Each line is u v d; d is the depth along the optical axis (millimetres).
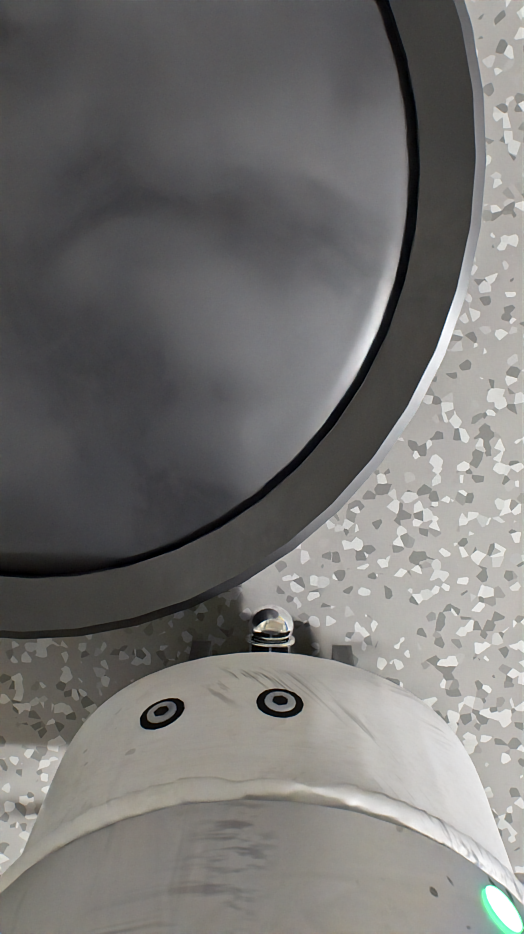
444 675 175
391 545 173
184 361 156
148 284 155
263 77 149
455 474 170
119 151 153
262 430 156
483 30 160
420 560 173
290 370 155
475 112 140
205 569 156
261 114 150
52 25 151
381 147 149
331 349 153
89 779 115
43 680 183
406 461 171
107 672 181
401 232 151
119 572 161
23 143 154
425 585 173
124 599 158
